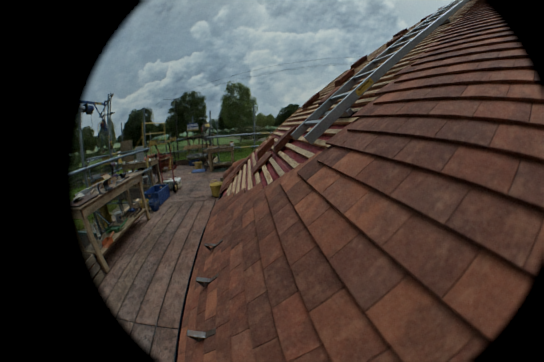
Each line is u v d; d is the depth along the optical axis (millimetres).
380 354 194
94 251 968
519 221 172
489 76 394
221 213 1622
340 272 371
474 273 189
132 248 1609
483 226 220
